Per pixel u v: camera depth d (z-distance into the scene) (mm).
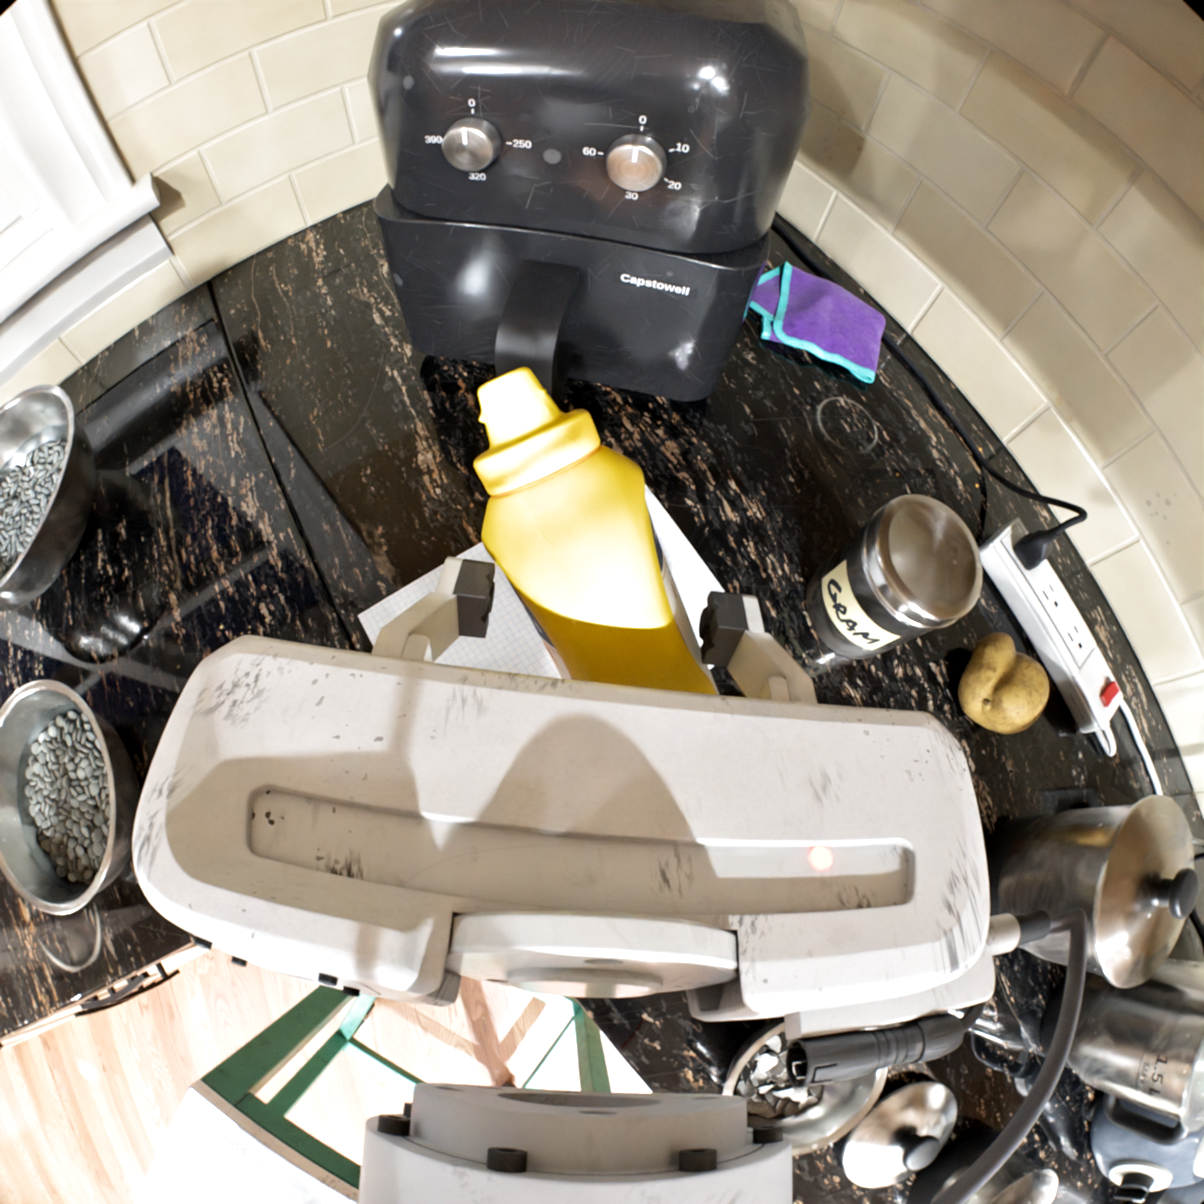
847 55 347
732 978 108
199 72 276
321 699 117
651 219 279
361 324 474
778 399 479
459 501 426
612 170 240
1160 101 151
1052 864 286
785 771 122
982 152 319
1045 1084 74
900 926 98
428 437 441
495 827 107
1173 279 239
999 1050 320
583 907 99
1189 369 267
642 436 455
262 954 74
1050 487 466
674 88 200
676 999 333
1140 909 217
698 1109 68
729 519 439
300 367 456
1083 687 387
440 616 154
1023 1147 283
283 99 359
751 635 162
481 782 111
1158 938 211
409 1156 54
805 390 485
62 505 318
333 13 299
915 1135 276
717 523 437
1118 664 434
